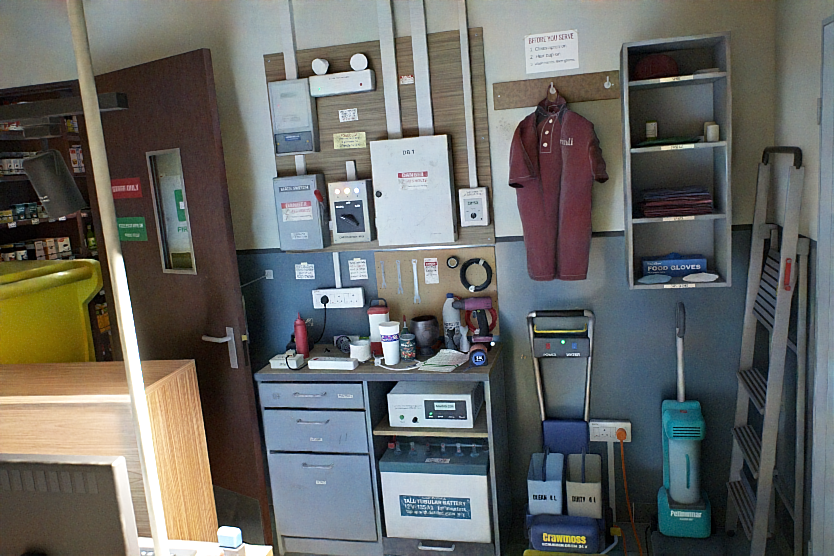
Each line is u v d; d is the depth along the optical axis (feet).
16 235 16.502
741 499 8.926
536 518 8.934
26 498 4.639
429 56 9.500
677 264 8.861
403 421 9.315
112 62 10.745
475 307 9.605
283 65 10.027
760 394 8.233
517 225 9.707
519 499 10.486
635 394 9.756
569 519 8.821
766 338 9.193
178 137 9.470
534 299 9.847
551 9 9.064
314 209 9.952
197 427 8.585
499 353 9.738
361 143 9.965
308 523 9.766
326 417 9.376
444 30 9.444
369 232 9.866
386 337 9.306
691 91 8.823
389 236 9.808
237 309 9.445
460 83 9.469
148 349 10.931
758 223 8.739
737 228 9.022
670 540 9.178
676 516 9.202
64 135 16.423
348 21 9.737
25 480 4.609
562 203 9.043
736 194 8.948
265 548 5.499
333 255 10.421
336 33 9.811
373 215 10.033
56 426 8.351
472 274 9.943
